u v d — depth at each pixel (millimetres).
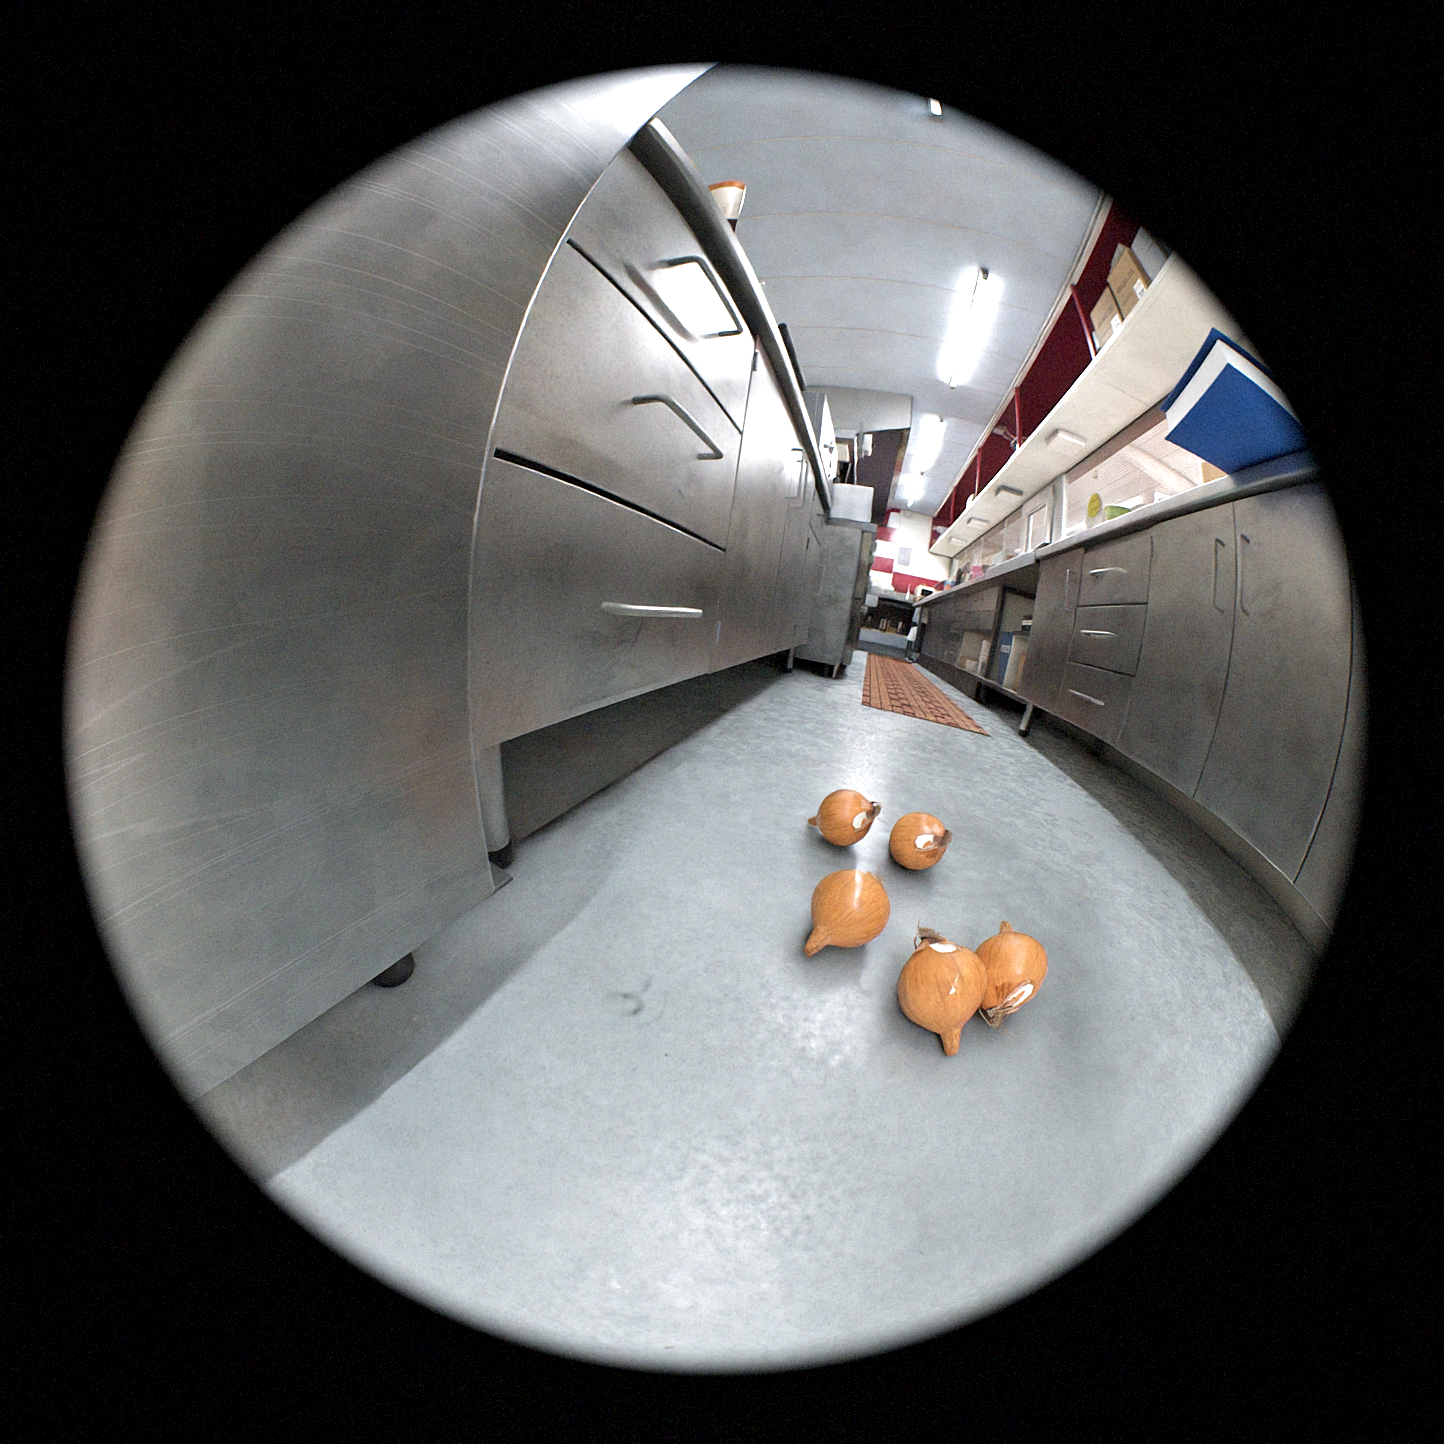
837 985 267
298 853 77
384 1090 104
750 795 590
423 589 113
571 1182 97
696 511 476
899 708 1406
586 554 308
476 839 163
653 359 289
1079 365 948
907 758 856
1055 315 693
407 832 125
